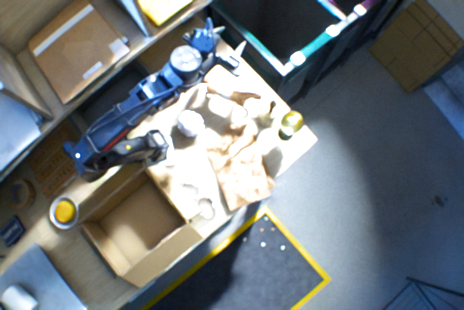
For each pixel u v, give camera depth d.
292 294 1.950
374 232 2.005
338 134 2.104
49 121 0.760
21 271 1.072
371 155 2.081
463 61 1.840
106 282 1.112
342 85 2.155
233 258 1.990
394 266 1.967
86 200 1.059
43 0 0.715
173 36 1.252
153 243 1.130
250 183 1.133
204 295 1.956
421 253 1.976
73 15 0.771
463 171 2.056
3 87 0.545
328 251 1.992
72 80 0.742
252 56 1.396
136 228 1.138
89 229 1.012
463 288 1.925
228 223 2.027
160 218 1.143
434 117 2.118
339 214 2.027
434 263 1.962
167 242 0.989
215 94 1.120
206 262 1.988
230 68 0.809
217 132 1.191
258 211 2.036
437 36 1.681
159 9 0.763
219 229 2.022
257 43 1.217
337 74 2.168
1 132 0.730
